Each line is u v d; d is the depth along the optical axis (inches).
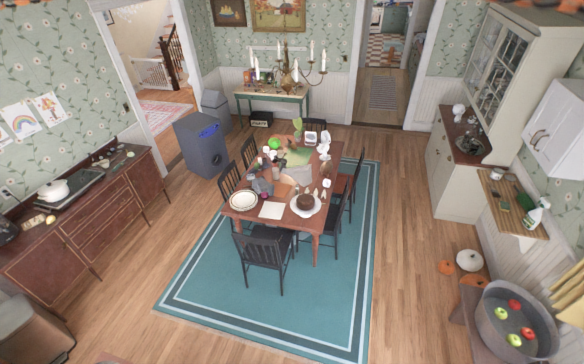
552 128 75.07
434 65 167.52
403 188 150.07
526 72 86.02
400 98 239.40
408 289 105.75
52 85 102.44
